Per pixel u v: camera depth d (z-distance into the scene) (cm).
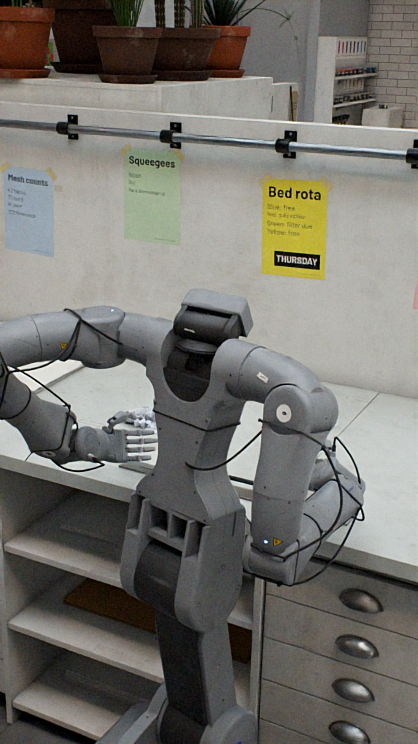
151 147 299.1
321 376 295.6
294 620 219.4
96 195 314.0
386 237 272.5
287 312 294.4
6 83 324.5
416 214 266.6
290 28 943.3
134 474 230.9
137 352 178.4
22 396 183.3
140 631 261.9
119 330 181.5
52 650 289.3
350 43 1003.9
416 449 248.6
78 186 316.3
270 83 371.6
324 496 183.4
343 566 230.4
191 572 173.7
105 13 352.5
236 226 293.6
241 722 198.2
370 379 288.2
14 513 258.3
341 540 203.2
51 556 250.8
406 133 261.1
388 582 205.2
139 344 177.6
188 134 285.7
